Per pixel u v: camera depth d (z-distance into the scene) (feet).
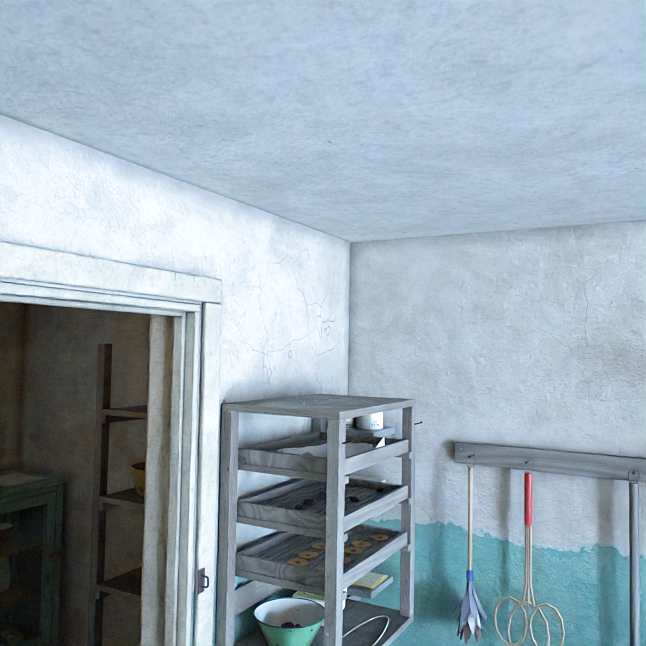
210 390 5.288
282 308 6.396
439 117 3.598
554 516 6.479
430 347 7.216
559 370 6.528
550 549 6.480
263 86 3.220
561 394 6.507
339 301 7.516
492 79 3.088
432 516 7.098
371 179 4.916
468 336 7.008
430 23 2.574
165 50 2.850
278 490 6.031
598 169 4.541
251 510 5.415
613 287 6.320
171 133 3.949
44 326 10.467
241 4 2.459
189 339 5.205
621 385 6.242
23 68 3.063
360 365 7.632
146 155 4.410
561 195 5.298
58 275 3.970
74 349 10.080
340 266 7.547
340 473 4.916
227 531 5.375
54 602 9.662
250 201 5.719
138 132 3.942
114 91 3.318
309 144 4.110
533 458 6.537
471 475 6.674
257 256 6.009
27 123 3.819
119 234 4.485
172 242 4.972
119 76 3.133
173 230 4.984
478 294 6.978
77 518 9.850
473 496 6.889
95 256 4.293
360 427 6.989
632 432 6.174
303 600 5.943
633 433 6.169
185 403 5.190
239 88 3.250
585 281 6.449
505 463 6.671
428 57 2.870
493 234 6.932
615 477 6.157
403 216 6.229
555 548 6.458
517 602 6.458
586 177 4.750
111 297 4.408
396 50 2.810
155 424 5.337
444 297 7.166
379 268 7.575
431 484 7.123
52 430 10.233
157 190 4.828
